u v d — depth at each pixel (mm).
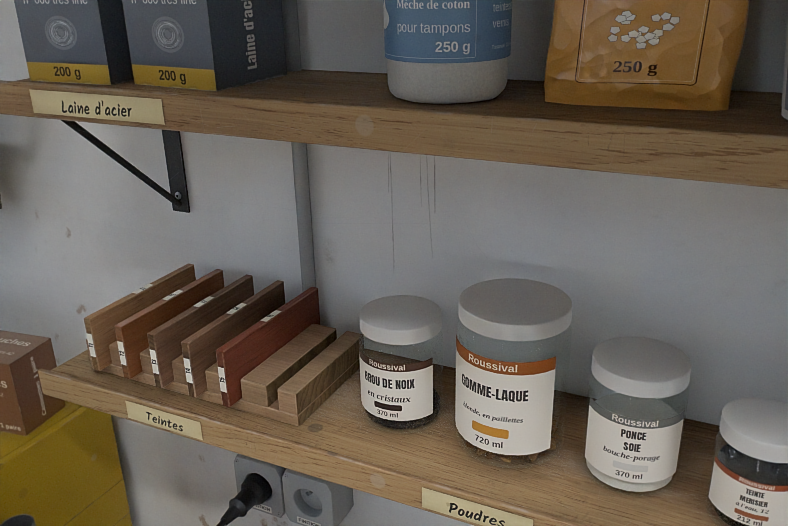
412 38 544
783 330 644
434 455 665
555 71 548
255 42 673
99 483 1065
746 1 493
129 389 778
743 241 633
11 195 1026
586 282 707
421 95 559
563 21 531
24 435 968
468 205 732
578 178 675
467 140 498
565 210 691
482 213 729
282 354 765
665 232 658
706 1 495
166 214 912
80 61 690
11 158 1000
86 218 977
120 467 1098
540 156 480
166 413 732
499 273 743
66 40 688
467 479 634
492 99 580
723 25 495
